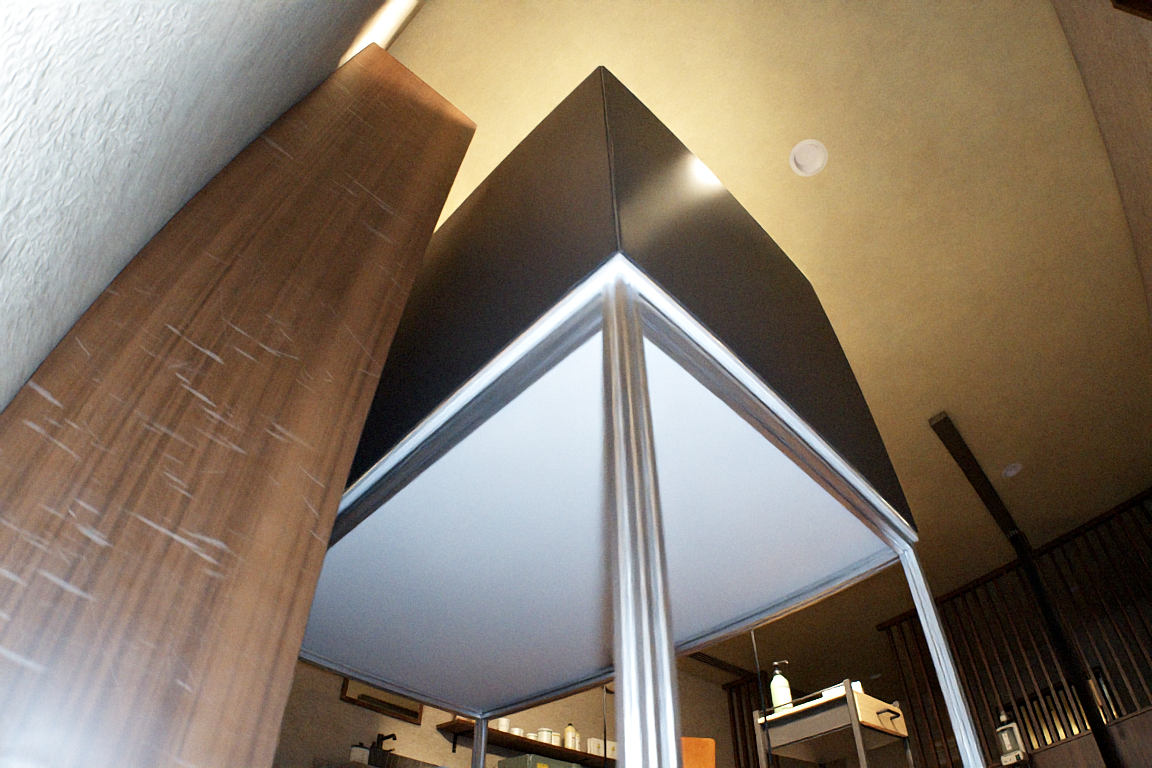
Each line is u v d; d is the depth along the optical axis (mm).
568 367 892
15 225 286
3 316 339
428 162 1256
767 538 1201
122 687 404
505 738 3622
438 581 1317
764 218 2434
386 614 1443
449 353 1062
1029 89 1964
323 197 940
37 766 325
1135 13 1312
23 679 349
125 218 502
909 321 2779
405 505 1123
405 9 1477
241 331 694
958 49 1894
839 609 4828
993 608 4374
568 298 826
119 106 329
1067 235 2402
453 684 1771
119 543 465
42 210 312
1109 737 3082
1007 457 3502
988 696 6078
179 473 546
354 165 1051
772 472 1057
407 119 1292
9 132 222
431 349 1159
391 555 1247
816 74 2011
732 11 1872
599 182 968
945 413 3179
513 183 1402
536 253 1002
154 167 491
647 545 498
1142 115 1652
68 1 200
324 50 896
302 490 651
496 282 1077
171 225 681
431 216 1152
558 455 1022
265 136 904
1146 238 2215
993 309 2713
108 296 570
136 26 276
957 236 2447
